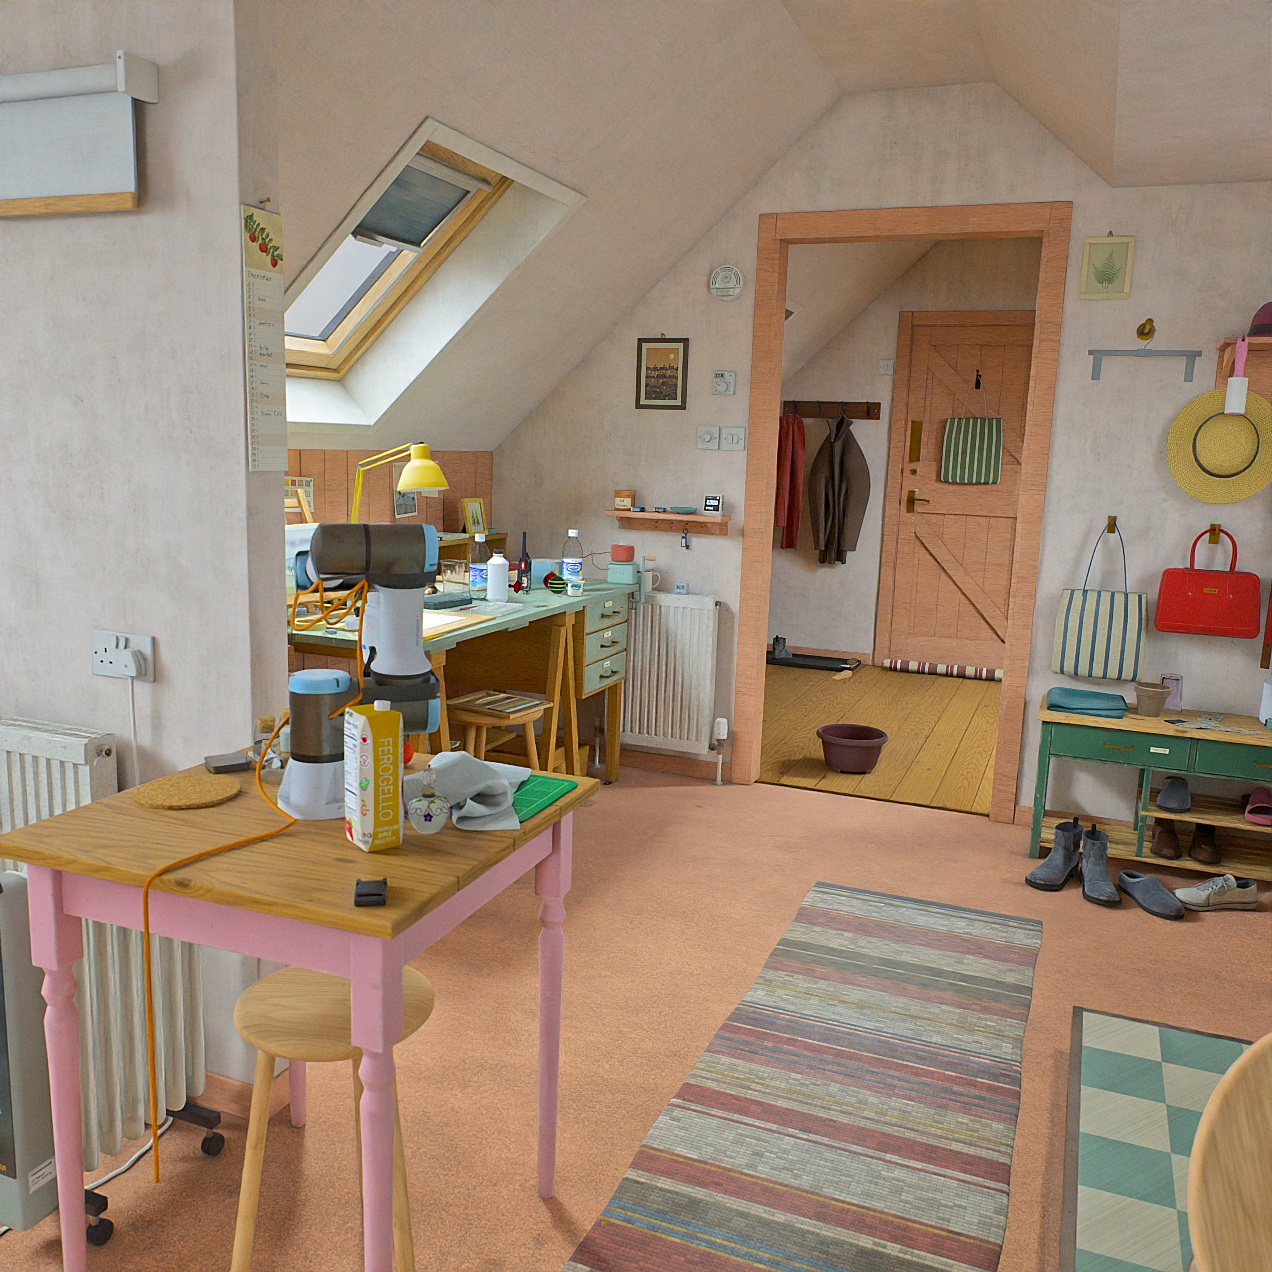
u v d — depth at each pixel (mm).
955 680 6689
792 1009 2703
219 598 2054
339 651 3211
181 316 1993
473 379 3980
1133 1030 2665
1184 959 3058
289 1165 2072
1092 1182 2101
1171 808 3623
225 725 2093
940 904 3361
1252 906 3413
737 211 4181
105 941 1869
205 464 2021
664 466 4435
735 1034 2580
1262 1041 1162
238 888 1410
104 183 1964
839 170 4024
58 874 1565
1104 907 3392
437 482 3366
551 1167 1995
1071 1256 1904
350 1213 1951
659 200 3741
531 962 2907
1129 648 3827
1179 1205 2045
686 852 3726
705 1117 2257
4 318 2150
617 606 4253
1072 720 3662
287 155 2405
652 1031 2588
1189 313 3681
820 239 4112
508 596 3879
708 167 3771
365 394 3734
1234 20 2266
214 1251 1850
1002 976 2912
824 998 2763
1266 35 2339
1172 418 3744
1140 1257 1908
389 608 1679
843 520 6895
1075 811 4044
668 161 3550
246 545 2013
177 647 2109
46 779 2147
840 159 4018
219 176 1919
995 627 6763
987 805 4336
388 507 4050
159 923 1517
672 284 4315
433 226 3421
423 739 3124
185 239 1965
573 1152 2139
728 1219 1963
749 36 3229
